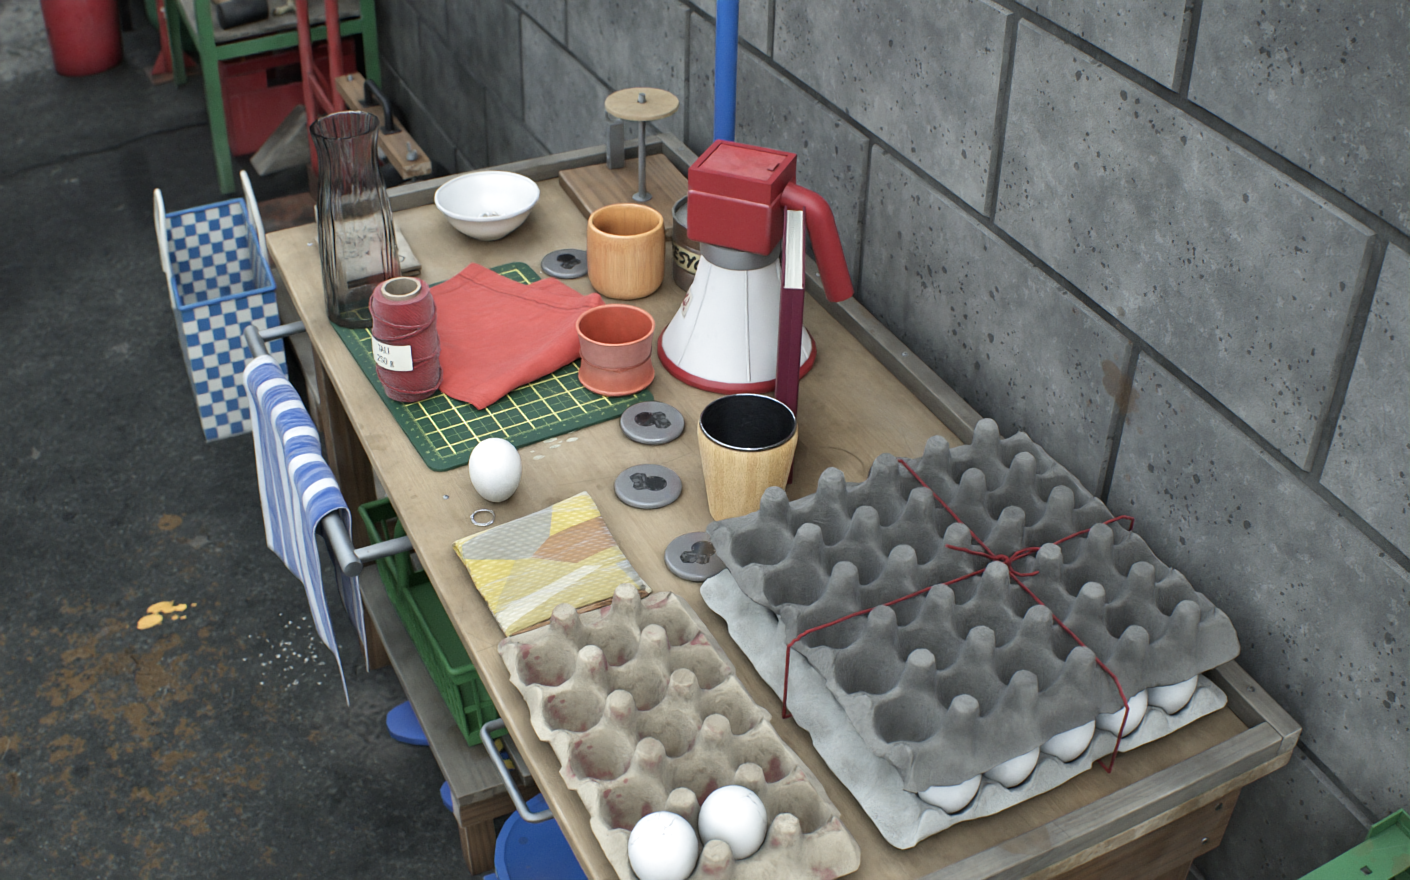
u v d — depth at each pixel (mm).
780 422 1229
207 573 2111
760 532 1111
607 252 1487
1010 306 1286
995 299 1305
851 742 1015
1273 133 945
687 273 1525
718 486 1207
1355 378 934
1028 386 1293
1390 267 881
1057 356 1242
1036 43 1152
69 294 2740
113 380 2505
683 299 1527
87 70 3625
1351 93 871
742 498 1205
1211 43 973
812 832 951
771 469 1188
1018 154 1216
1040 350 1262
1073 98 1129
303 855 1713
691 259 1509
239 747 1846
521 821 1541
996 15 1189
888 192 1423
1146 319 1120
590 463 1305
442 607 1802
